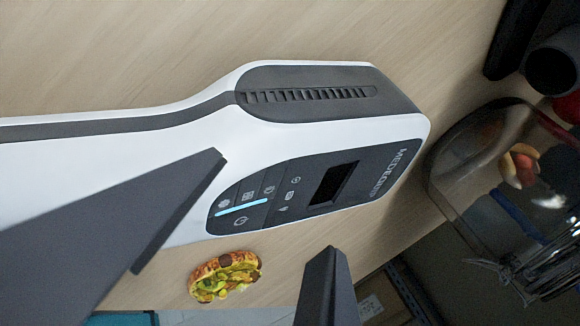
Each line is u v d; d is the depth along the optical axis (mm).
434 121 266
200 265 271
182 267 262
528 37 220
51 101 124
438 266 1804
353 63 164
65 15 105
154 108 117
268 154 110
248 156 108
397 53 188
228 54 143
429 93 233
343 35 162
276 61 144
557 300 1465
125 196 52
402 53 190
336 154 125
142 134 104
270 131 109
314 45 159
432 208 441
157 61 131
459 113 276
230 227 127
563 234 215
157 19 120
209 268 266
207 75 146
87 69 121
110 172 92
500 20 208
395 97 149
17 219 81
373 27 167
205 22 128
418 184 352
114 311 1082
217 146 105
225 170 105
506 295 1582
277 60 145
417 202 394
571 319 1411
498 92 281
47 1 100
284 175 120
